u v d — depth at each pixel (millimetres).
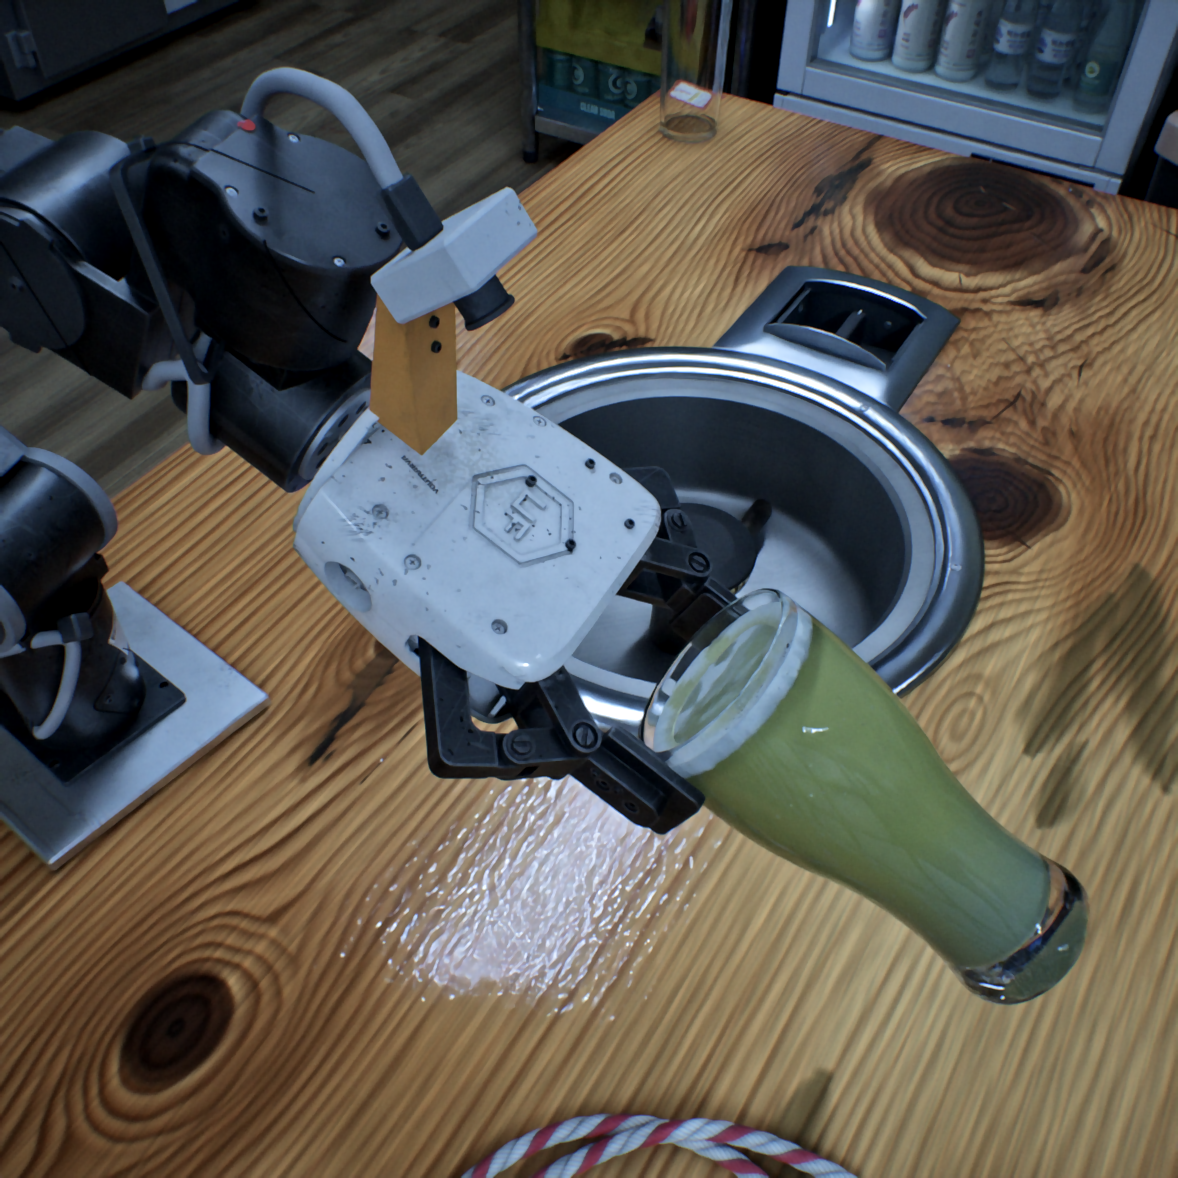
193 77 2946
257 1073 519
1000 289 971
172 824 608
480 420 411
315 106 2836
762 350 901
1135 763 640
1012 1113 510
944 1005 544
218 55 3041
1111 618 714
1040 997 547
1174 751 646
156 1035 531
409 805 617
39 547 541
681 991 547
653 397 878
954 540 753
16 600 530
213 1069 521
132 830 605
